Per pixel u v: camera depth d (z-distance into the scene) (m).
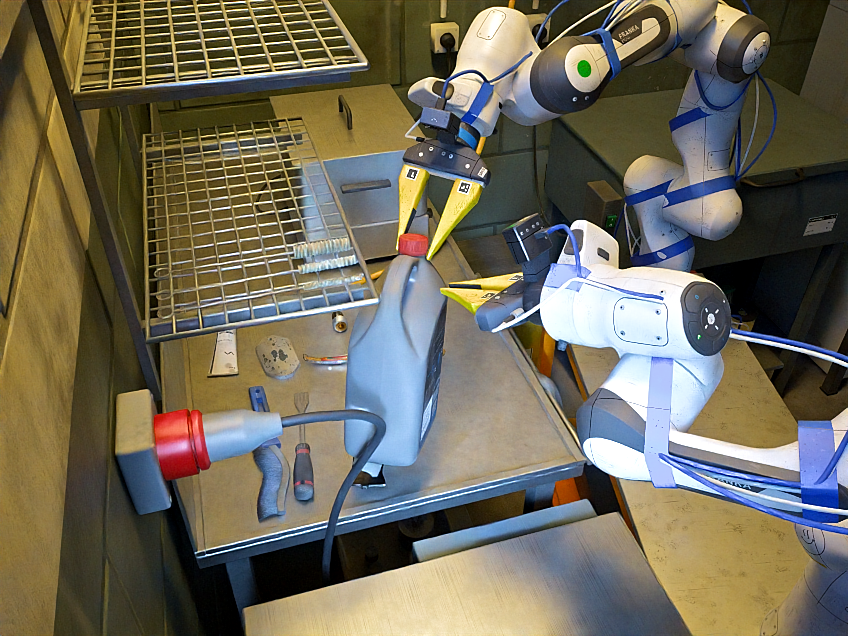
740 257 2.038
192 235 1.002
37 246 0.611
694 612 1.189
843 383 2.607
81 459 0.626
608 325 0.747
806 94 2.397
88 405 0.687
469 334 1.454
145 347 0.877
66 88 0.684
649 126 2.066
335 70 0.712
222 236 1.720
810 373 2.646
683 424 0.749
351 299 0.893
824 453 0.640
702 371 0.749
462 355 1.406
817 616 1.032
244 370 1.373
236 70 0.718
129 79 0.696
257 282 1.583
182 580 1.052
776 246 2.052
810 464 0.639
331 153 1.475
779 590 1.219
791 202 1.967
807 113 2.136
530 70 1.065
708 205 1.441
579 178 2.089
